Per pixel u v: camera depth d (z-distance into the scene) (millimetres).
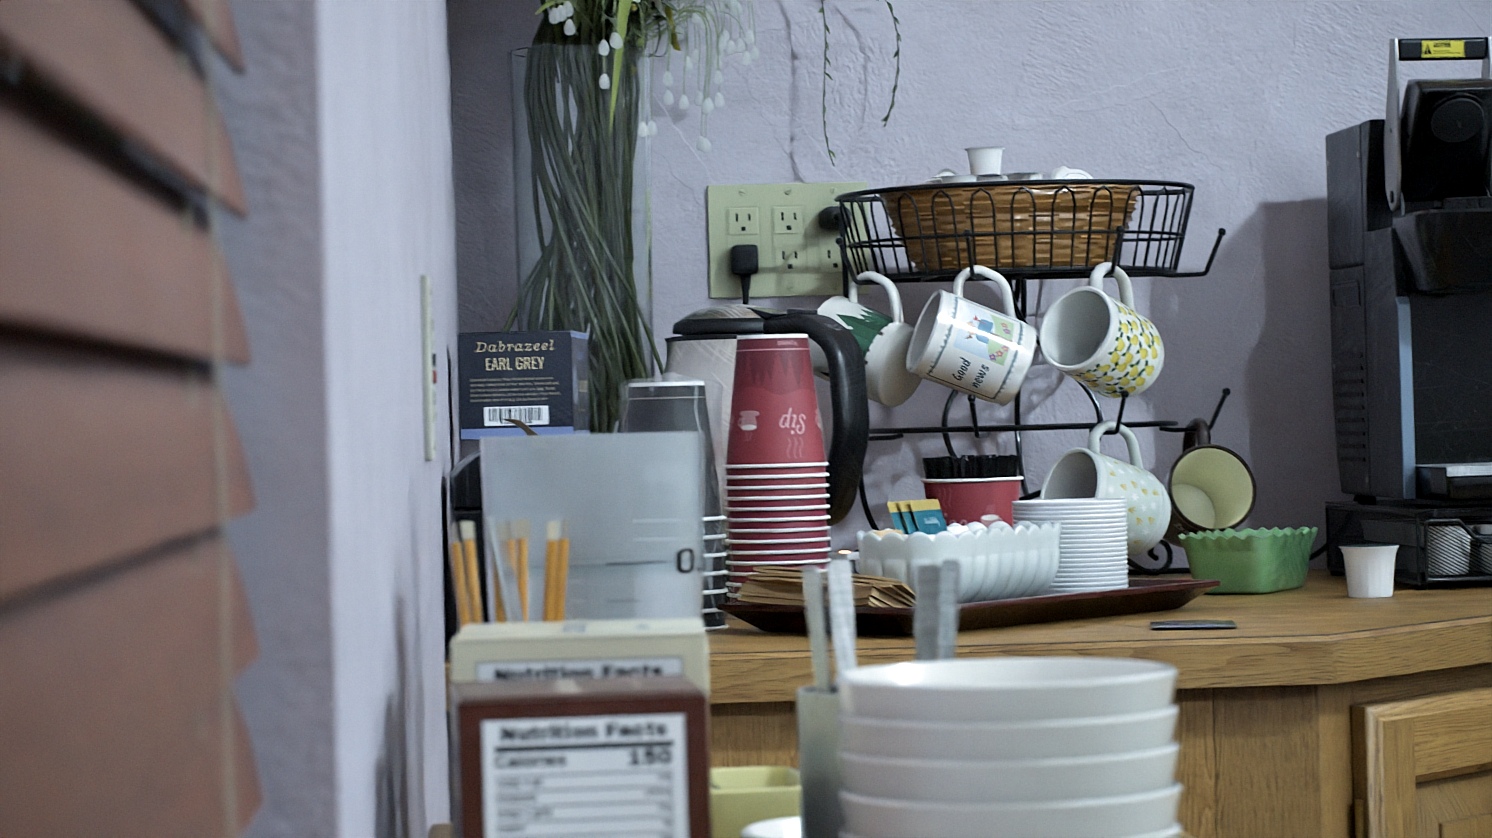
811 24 3547
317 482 1077
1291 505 3575
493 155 3526
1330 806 2614
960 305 3219
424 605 2061
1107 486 3201
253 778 1042
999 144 3558
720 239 3535
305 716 1077
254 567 1076
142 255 796
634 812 1326
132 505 738
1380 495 3306
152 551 858
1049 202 3287
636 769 1326
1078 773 1324
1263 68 3575
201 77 1030
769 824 1649
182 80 931
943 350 3205
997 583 2788
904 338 3276
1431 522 3125
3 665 587
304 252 1077
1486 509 3130
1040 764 1320
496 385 2924
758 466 2951
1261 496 3573
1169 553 3522
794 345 2968
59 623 665
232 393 1076
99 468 697
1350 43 3581
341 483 1144
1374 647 2618
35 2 611
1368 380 3338
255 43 1077
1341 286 3423
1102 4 3565
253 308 1076
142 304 766
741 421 2967
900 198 3297
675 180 3537
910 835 1338
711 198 3535
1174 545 3365
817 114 3546
